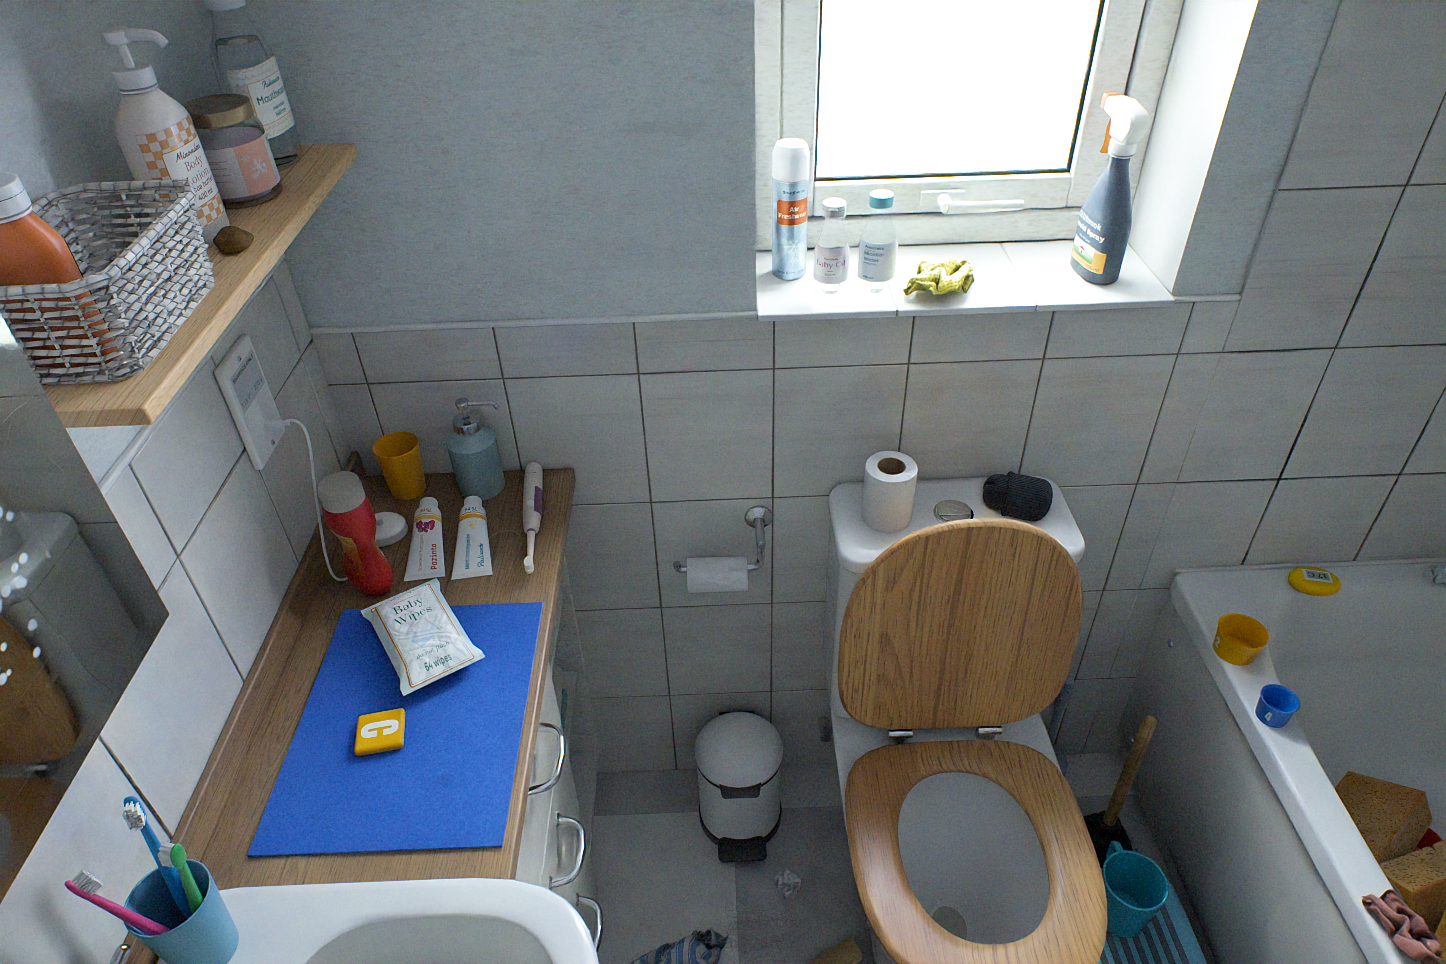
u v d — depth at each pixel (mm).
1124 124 1271
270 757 1107
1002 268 1442
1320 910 1325
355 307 1347
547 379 1421
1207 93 1250
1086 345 1410
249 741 1119
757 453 1518
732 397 1450
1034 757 1554
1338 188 1271
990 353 1414
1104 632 1808
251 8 1104
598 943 1452
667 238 1296
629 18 1122
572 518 1593
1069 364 1430
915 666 1493
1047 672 1510
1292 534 1662
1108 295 1367
